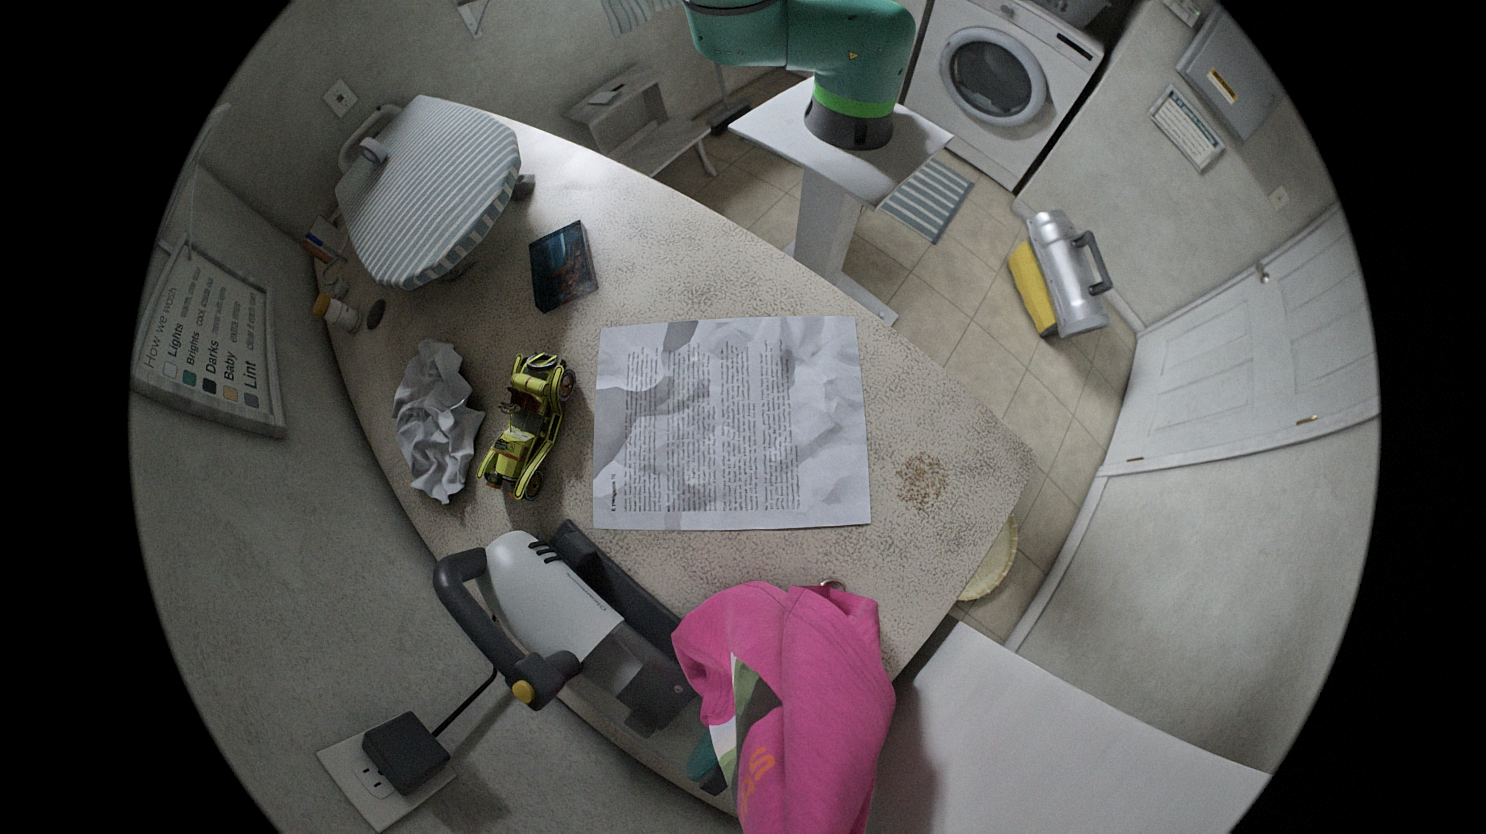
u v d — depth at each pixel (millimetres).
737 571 365
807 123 522
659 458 385
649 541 372
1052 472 1243
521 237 443
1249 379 507
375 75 350
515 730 261
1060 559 1156
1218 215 532
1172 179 641
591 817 215
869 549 365
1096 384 1300
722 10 272
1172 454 827
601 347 408
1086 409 1283
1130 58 403
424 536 374
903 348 401
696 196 1481
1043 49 699
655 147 1250
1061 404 1289
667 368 402
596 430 392
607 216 442
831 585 360
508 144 347
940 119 1384
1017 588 1172
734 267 422
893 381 395
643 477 382
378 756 101
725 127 1520
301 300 398
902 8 286
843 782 110
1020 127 1116
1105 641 709
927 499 372
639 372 402
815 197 706
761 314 410
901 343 402
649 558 369
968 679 278
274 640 90
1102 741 110
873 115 454
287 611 124
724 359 401
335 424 356
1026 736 170
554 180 461
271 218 317
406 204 343
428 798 116
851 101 433
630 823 235
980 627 1153
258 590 100
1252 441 441
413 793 107
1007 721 198
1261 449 391
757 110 544
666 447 387
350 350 430
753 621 272
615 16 594
